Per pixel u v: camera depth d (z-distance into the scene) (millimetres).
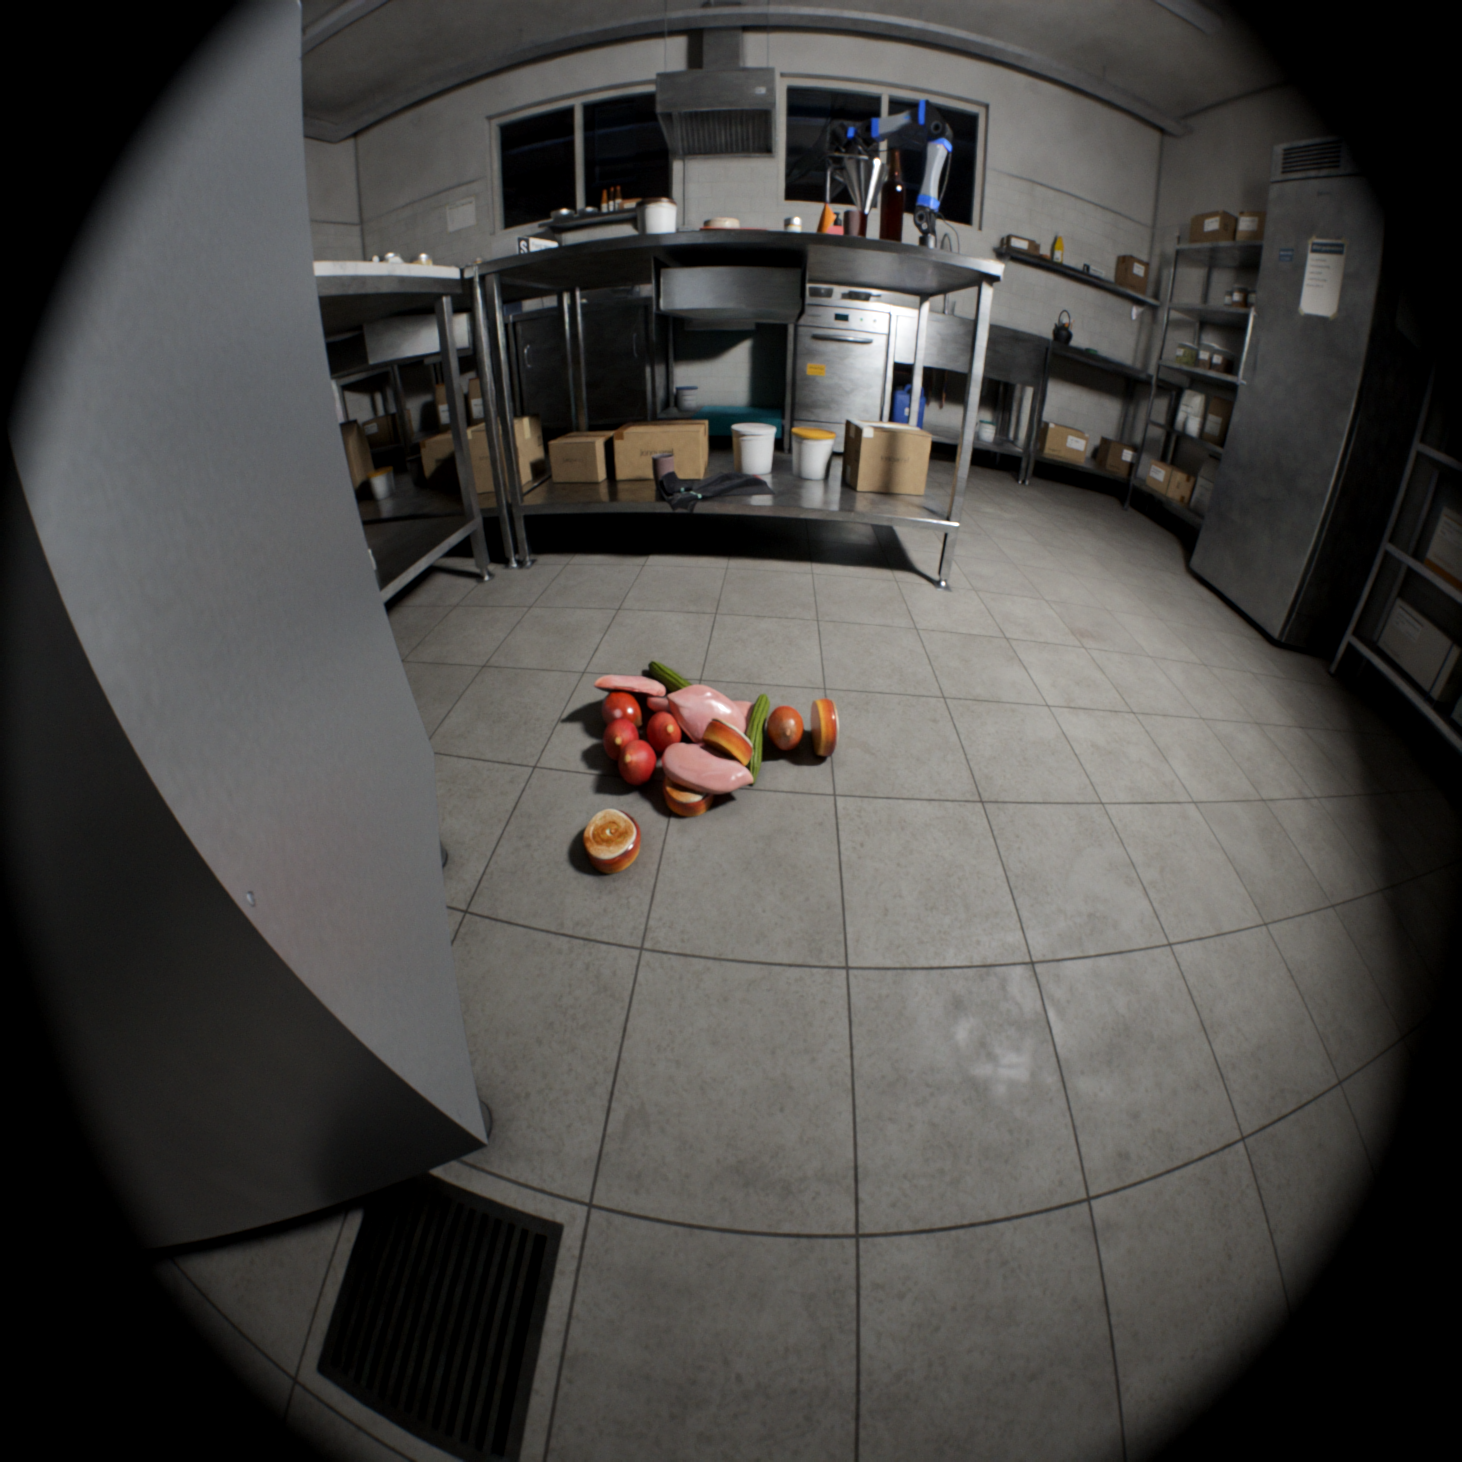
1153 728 1011
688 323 2742
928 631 1332
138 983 116
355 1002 225
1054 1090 468
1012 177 2446
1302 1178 265
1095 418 3234
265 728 209
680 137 2506
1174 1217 311
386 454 3802
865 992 597
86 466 76
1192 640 1400
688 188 2779
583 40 1974
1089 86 1741
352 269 739
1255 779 851
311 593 320
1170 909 636
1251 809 780
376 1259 305
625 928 666
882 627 1340
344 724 347
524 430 1703
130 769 99
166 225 101
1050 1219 357
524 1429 218
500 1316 296
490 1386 245
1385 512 977
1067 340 2580
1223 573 1706
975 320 1153
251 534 220
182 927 128
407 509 1633
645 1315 320
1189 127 1611
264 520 241
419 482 1977
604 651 1222
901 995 590
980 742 977
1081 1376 223
